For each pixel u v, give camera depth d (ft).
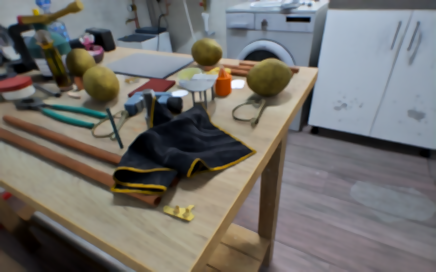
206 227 0.878
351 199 4.496
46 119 1.622
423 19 4.026
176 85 1.966
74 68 2.060
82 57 2.082
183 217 0.909
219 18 7.709
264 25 5.227
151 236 0.861
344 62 4.914
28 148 1.310
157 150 1.123
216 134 1.348
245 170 1.109
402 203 4.355
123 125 1.500
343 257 3.635
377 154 5.466
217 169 1.090
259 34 5.458
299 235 3.970
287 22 5.044
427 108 4.654
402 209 4.253
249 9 5.275
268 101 1.646
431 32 4.063
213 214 0.922
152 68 2.269
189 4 7.941
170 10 8.386
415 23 4.099
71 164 1.155
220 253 3.039
